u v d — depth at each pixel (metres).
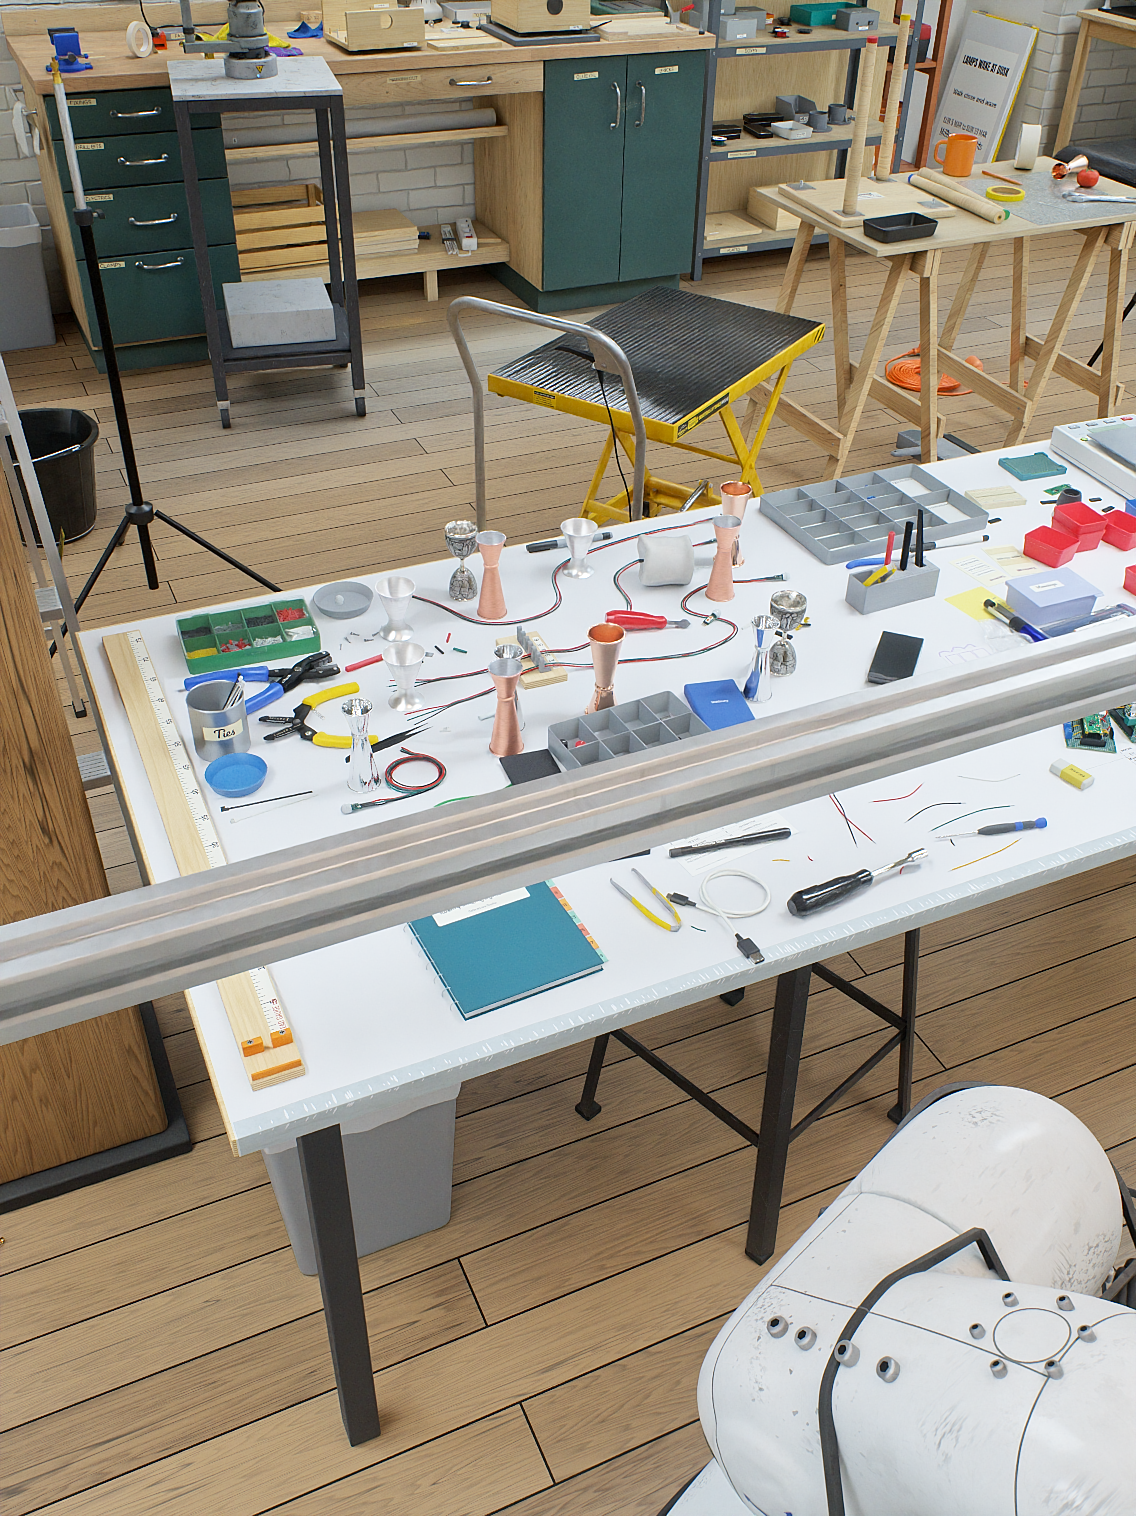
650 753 0.380
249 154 4.544
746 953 1.396
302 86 3.711
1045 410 4.421
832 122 5.435
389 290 5.201
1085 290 5.368
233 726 1.618
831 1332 0.384
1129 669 0.427
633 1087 2.208
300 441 4.118
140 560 3.528
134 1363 1.824
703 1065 2.247
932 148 6.643
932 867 1.517
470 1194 2.043
